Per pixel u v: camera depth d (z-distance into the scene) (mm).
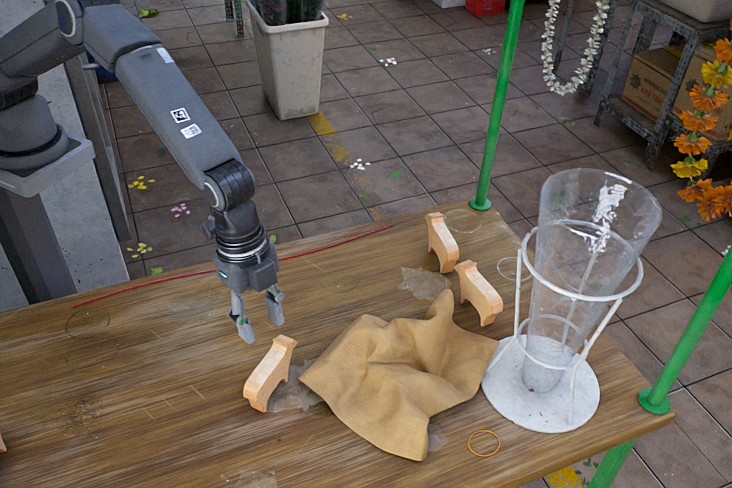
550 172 2872
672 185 2821
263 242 809
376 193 2716
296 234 2498
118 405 960
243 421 945
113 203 1973
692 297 2295
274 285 874
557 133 3130
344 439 927
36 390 976
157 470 882
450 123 3174
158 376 1002
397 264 1213
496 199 2708
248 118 3156
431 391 936
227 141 768
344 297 1143
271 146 2971
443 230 1183
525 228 2565
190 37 3858
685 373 2035
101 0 792
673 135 2875
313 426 942
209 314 1103
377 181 2782
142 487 863
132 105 3225
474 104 3328
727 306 2265
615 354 1061
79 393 974
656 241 2527
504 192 2747
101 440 915
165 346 1047
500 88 1171
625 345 2116
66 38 812
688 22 2559
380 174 2823
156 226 2511
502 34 4024
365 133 3080
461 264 1102
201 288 1150
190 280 1165
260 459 899
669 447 1832
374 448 917
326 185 2750
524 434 941
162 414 950
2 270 1970
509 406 973
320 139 3028
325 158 2907
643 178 2856
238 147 2956
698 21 2570
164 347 1046
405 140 3042
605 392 1002
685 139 864
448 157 2941
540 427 947
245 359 1032
